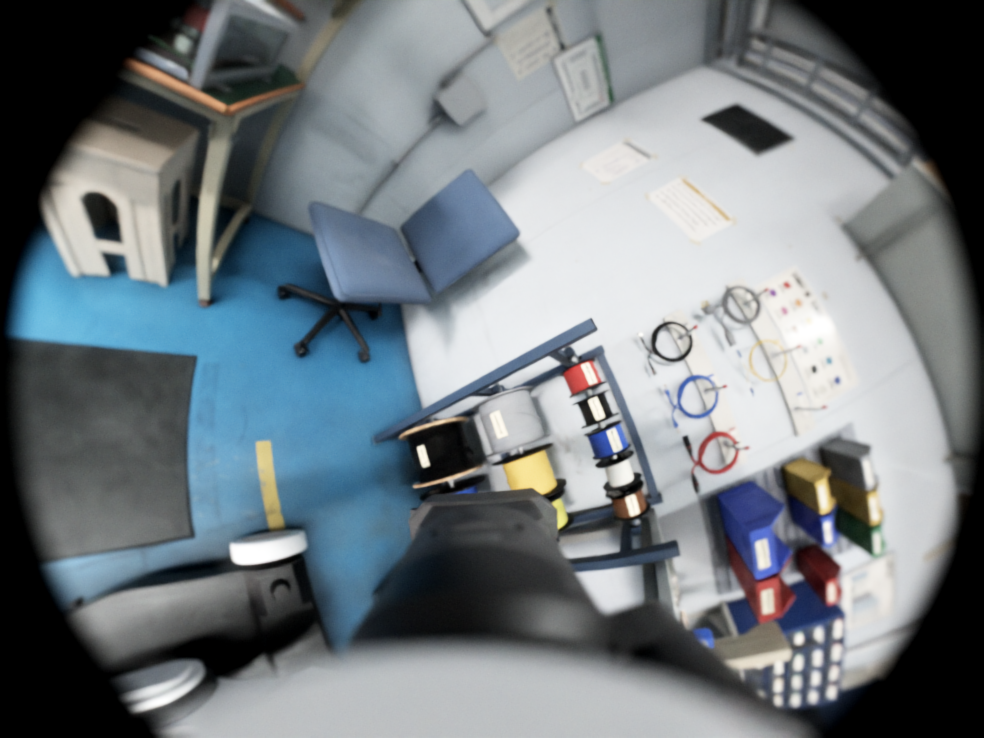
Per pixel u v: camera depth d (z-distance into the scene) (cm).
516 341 89.9
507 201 96.9
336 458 69.1
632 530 44.7
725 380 49.2
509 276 93.5
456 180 71.2
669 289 59.3
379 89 42.2
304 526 48.9
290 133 42.0
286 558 33.7
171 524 19.4
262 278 62.8
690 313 55.7
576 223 77.4
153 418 23.2
